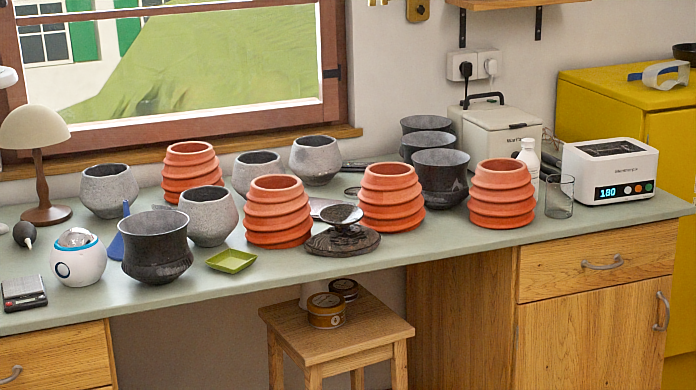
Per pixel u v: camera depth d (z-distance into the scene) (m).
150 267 1.844
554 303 2.218
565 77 2.788
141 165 2.491
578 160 2.245
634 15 2.870
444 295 2.588
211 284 1.896
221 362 2.776
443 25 2.659
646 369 2.397
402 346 2.286
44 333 1.802
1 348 1.782
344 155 2.688
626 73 2.762
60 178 2.427
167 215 1.952
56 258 1.867
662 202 2.272
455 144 2.582
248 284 1.897
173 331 2.687
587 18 2.816
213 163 2.350
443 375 2.682
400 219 2.111
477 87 2.764
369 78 2.635
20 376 1.814
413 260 2.015
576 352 2.294
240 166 2.282
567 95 2.791
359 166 2.554
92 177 2.208
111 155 2.479
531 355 2.247
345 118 2.716
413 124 2.623
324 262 1.985
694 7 2.937
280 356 2.418
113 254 2.032
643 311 2.326
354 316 2.334
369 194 2.117
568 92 2.784
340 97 2.688
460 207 2.279
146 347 2.675
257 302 2.750
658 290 2.319
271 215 2.026
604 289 2.257
